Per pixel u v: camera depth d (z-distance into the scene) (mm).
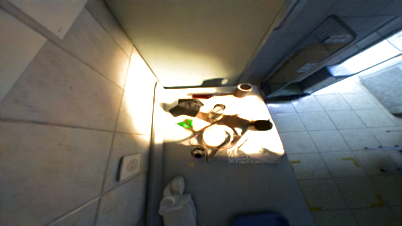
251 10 322
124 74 342
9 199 117
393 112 1526
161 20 335
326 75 1293
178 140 554
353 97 1670
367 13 802
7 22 129
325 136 1425
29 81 142
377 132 1440
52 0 176
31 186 133
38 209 137
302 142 1396
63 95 177
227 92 675
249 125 522
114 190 253
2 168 116
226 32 384
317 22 847
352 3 735
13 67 130
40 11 160
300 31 913
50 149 154
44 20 163
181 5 301
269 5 312
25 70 140
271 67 1366
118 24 342
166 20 336
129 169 297
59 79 174
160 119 551
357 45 1092
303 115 1553
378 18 841
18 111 130
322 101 1646
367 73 1745
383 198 1149
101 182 223
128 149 318
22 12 143
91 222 196
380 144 1378
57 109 167
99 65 253
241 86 576
